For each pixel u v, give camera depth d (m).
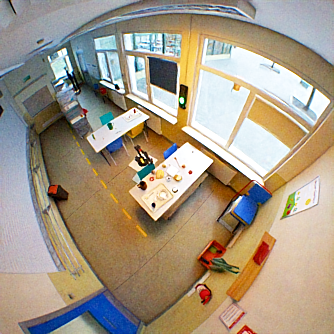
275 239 1.112
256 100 1.495
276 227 1.291
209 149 2.830
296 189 1.369
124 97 4.058
